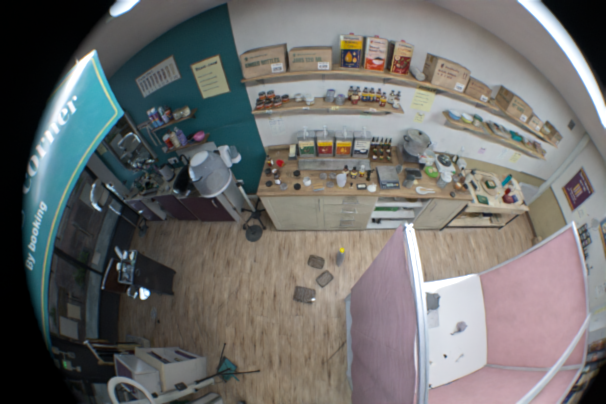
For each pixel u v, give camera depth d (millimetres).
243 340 1788
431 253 2278
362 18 737
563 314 384
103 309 1293
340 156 1816
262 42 880
